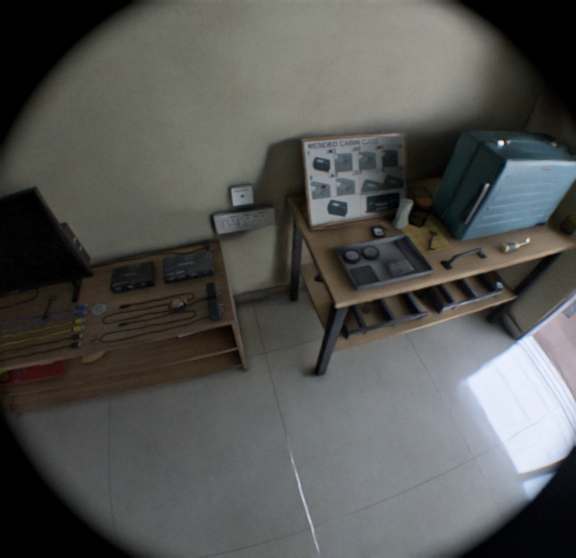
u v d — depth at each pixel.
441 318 1.393
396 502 1.123
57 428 1.224
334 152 1.021
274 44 0.797
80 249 1.024
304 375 1.486
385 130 1.141
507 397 1.427
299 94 0.940
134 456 1.191
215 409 1.356
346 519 1.081
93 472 1.124
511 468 1.192
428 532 1.039
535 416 1.353
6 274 0.936
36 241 0.889
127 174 0.974
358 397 1.423
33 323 0.994
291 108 0.971
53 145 0.808
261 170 1.128
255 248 1.454
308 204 1.056
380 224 1.137
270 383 1.452
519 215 1.052
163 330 1.011
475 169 0.916
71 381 1.124
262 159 1.093
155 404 1.351
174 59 0.751
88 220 1.056
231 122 0.950
